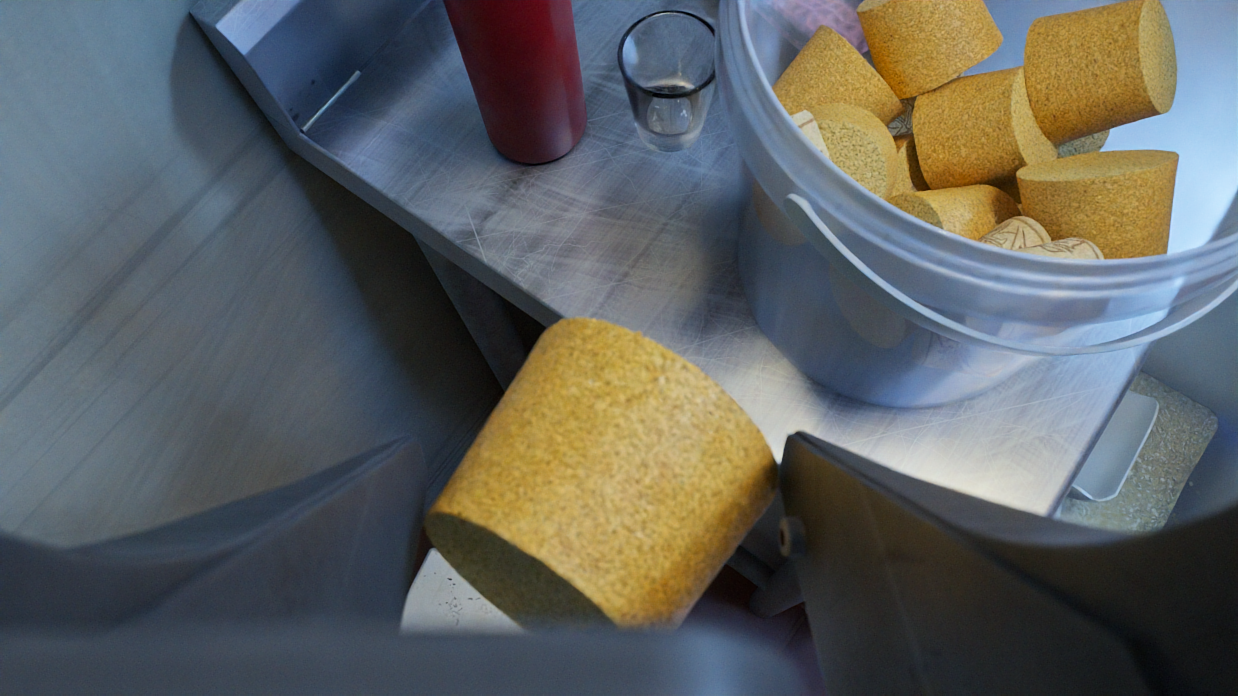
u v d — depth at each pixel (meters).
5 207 0.406
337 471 0.112
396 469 0.127
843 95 0.350
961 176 0.349
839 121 0.316
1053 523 0.082
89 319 0.486
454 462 1.125
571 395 0.136
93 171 0.434
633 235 0.458
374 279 0.711
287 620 0.089
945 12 0.341
